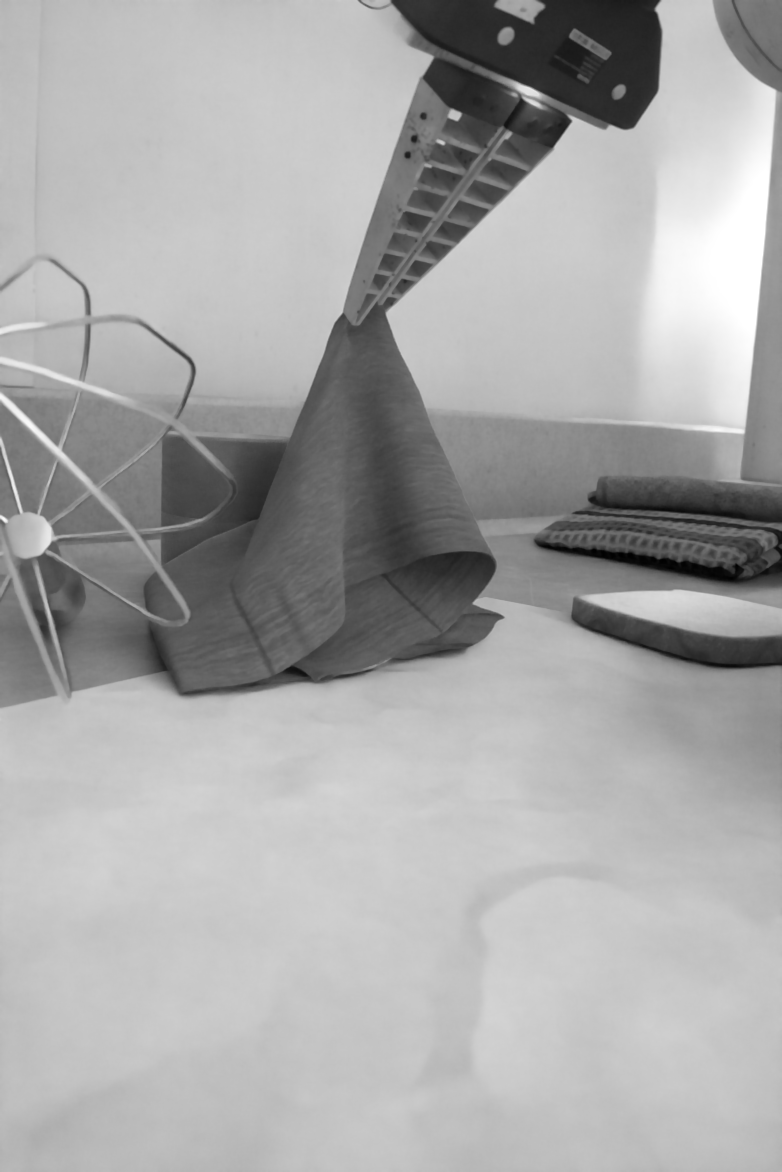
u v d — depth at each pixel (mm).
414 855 222
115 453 573
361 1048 153
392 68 689
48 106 529
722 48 980
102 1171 123
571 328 881
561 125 348
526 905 201
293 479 366
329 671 353
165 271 597
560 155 831
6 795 241
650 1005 167
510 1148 132
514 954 182
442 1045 154
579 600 474
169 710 314
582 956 182
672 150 946
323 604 352
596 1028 160
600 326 911
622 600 482
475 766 280
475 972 176
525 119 339
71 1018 155
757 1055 154
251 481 449
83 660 369
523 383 848
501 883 210
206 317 623
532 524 850
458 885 208
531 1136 134
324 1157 129
